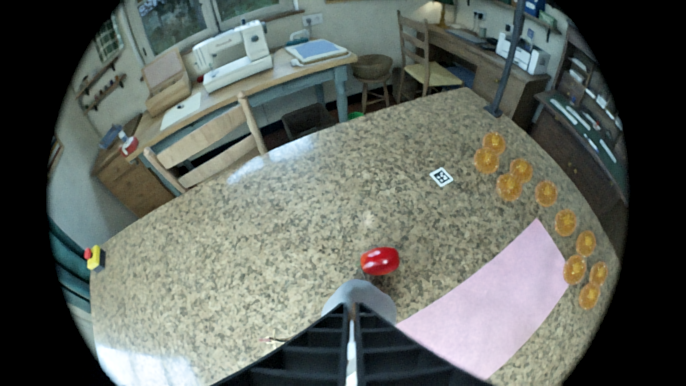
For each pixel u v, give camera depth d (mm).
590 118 758
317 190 529
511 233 413
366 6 1384
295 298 391
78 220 670
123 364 260
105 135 968
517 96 1126
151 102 966
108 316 337
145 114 1116
